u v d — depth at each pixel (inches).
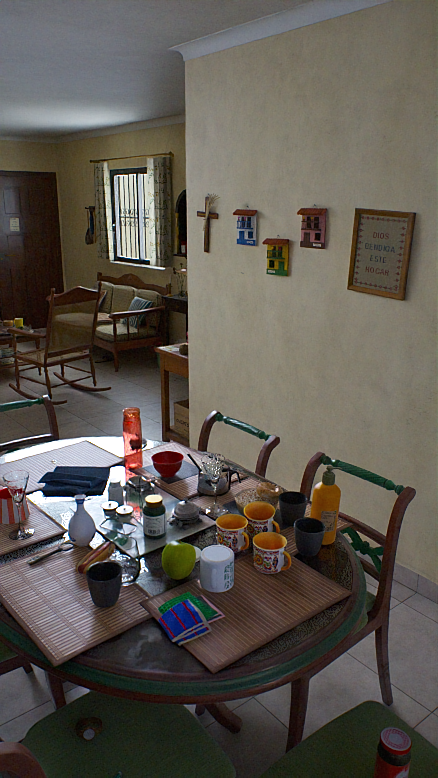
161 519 71.00
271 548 67.40
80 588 62.77
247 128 125.63
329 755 57.41
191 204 144.35
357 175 106.73
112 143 284.93
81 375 252.44
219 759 57.22
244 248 132.63
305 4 105.78
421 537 109.46
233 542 68.41
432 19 91.55
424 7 92.18
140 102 211.02
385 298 106.62
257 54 119.98
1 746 41.23
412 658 95.91
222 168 133.69
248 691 51.90
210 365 149.48
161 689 51.19
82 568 64.35
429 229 97.85
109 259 305.71
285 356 128.53
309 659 54.68
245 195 129.52
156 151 259.12
